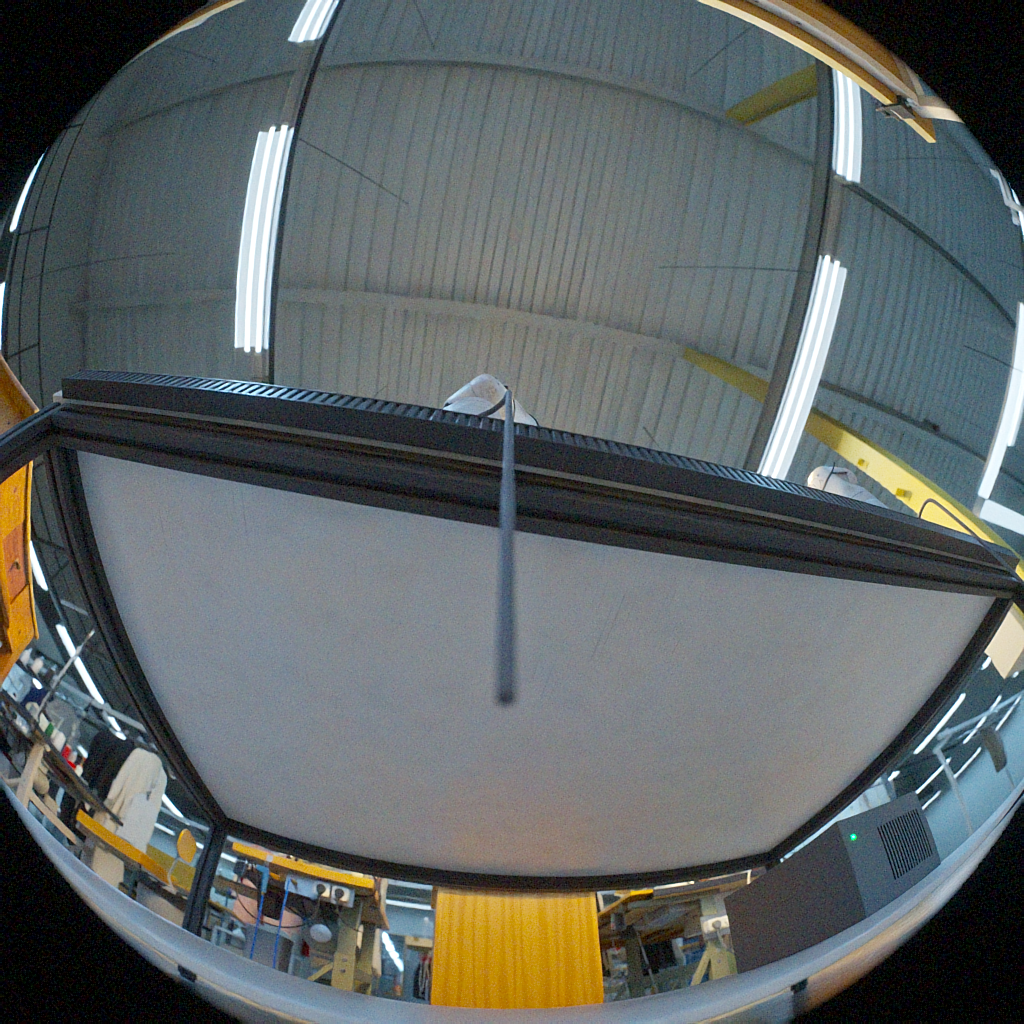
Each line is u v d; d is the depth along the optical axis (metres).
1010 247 4.196
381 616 0.577
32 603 0.644
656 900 1.420
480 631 0.588
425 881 0.997
